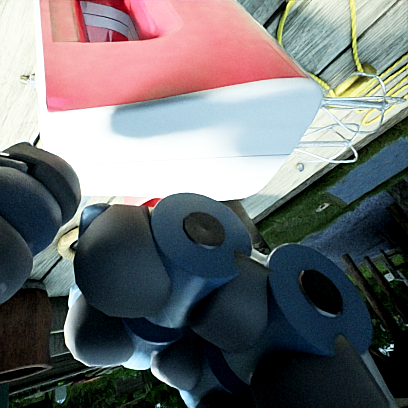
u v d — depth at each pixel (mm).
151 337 63
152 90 111
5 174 59
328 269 56
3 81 258
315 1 303
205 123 123
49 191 66
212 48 132
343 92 422
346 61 394
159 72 119
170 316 53
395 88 481
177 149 129
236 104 120
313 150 568
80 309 64
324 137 542
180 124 118
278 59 132
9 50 239
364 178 1863
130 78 115
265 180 187
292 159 572
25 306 540
